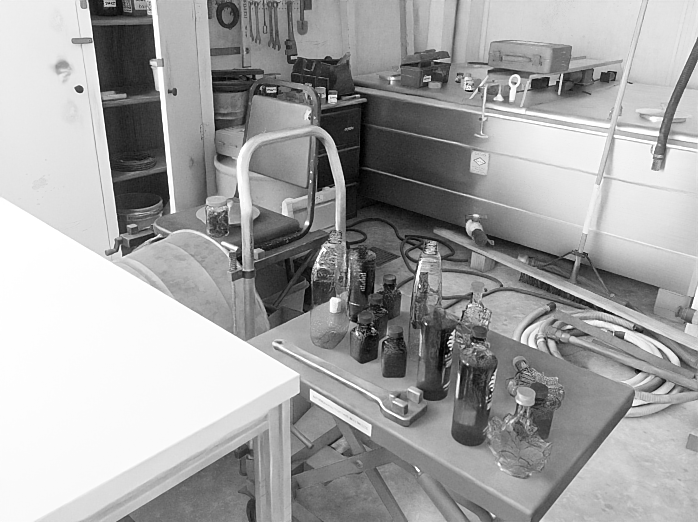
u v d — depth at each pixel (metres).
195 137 2.857
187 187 2.773
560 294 3.026
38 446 0.739
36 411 0.798
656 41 4.327
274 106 2.420
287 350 1.320
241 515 1.727
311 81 3.529
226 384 0.863
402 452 1.106
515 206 3.188
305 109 2.315
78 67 2.447
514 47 3.187
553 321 2.624
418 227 3.810
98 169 2.635
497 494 0.984
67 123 2.480
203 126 2.954
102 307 1.051
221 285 1.776
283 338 1.388
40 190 2.479
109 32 2.857
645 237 2.793
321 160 3.515
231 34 3.514
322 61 3.679
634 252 2.846
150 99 2.745
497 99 3.184
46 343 0.944
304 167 2.357
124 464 0.716
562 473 1.029
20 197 2.430
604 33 4.540
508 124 3.082
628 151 2.735
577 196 2.951
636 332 2.658
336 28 4.105
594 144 2.826
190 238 1.897
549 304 2.855
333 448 1.721
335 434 1.772
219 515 1.725
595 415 1.170
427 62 3.574
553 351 2.382
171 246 1.857
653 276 2.819
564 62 3.193
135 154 2.970
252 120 2.515
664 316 2.843
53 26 2.334
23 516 0.644
